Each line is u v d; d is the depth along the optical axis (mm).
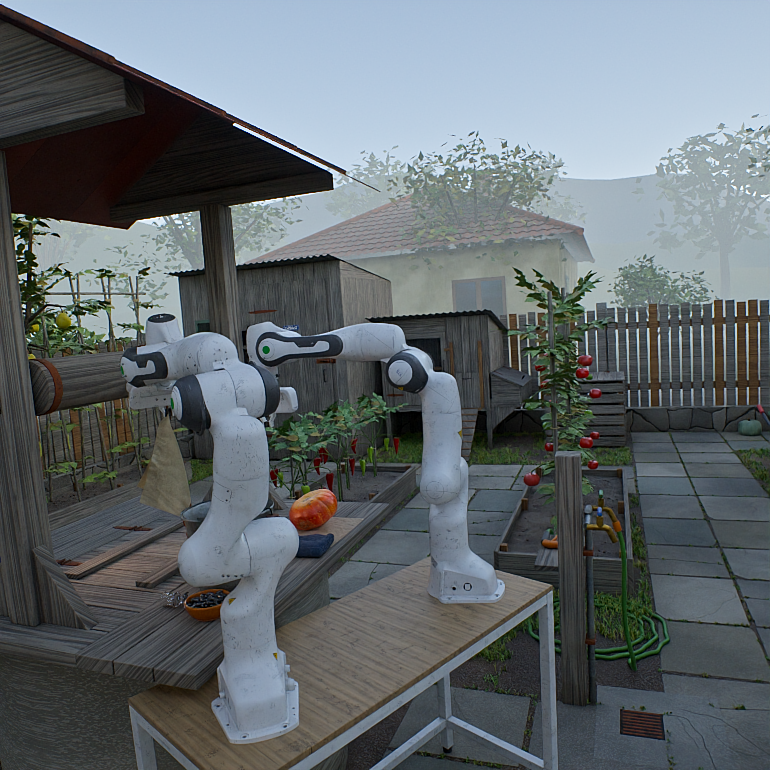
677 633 2820
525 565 3398
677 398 7174
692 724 2190
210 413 1196
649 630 2871
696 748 2067
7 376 1522
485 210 14539
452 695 2483
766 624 2827
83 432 5683
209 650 1408
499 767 2062
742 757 2008
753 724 2163
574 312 3870
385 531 4502
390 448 7296
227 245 2429
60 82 1375
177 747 1202
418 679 1386
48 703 1584
